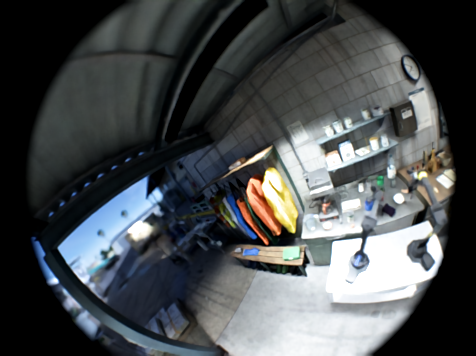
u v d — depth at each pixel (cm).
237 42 54.7
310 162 120.3
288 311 86.5
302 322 63.7
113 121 46.6
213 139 170.1
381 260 34.6
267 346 50.2
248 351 49.0
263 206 131.9
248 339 66.8
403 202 37.5
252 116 124.8
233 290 160.4
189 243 375.8
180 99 59.2
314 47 49.3
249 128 135.2
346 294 55.7
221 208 181.4
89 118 27.5
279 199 120.1
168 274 296.2
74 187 38.4
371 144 63.2
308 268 128.7
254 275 172.6
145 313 138.2
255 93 106.0
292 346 39.8
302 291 102.7
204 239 388.9
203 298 164.1
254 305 117.2
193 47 38.6
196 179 249.4
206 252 323.0
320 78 67.5
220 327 94.9
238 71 98.2
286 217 123.7
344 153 84.0
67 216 25.8
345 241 73.2
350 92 59.0
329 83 65.8
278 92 96.2
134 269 486.7
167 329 80.6
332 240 87.0
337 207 93.6
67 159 24.6
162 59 35.9
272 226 134.9
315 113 90.4
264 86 98.5
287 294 110.7
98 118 35.1
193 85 54.0
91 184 58.9
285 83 87.2
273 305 104.8
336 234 77.2
